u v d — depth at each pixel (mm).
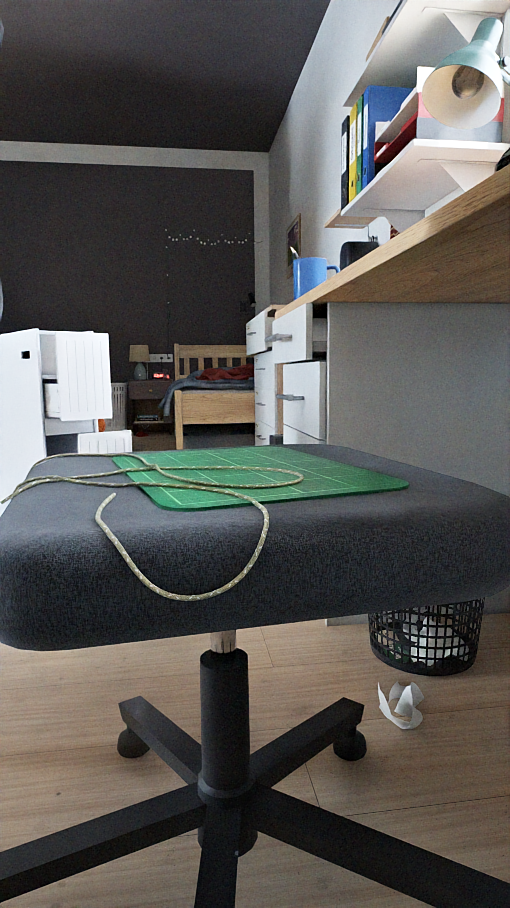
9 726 927
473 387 1249
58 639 343
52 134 5094
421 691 1015
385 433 1235
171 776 807
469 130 1582
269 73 4101
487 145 1573
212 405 3747
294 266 1345
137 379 5460
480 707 965
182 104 4557
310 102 3856
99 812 742
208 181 5523
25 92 4335
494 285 977
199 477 526
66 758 847
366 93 1906
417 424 1243
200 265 5624
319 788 780
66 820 729
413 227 662
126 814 601
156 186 5462
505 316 1236
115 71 4051
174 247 5565
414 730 905
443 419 1250
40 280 5433
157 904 612
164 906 609
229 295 5705
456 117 1147
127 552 348
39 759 846
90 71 4047
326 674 1076
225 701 579
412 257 732
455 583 402
